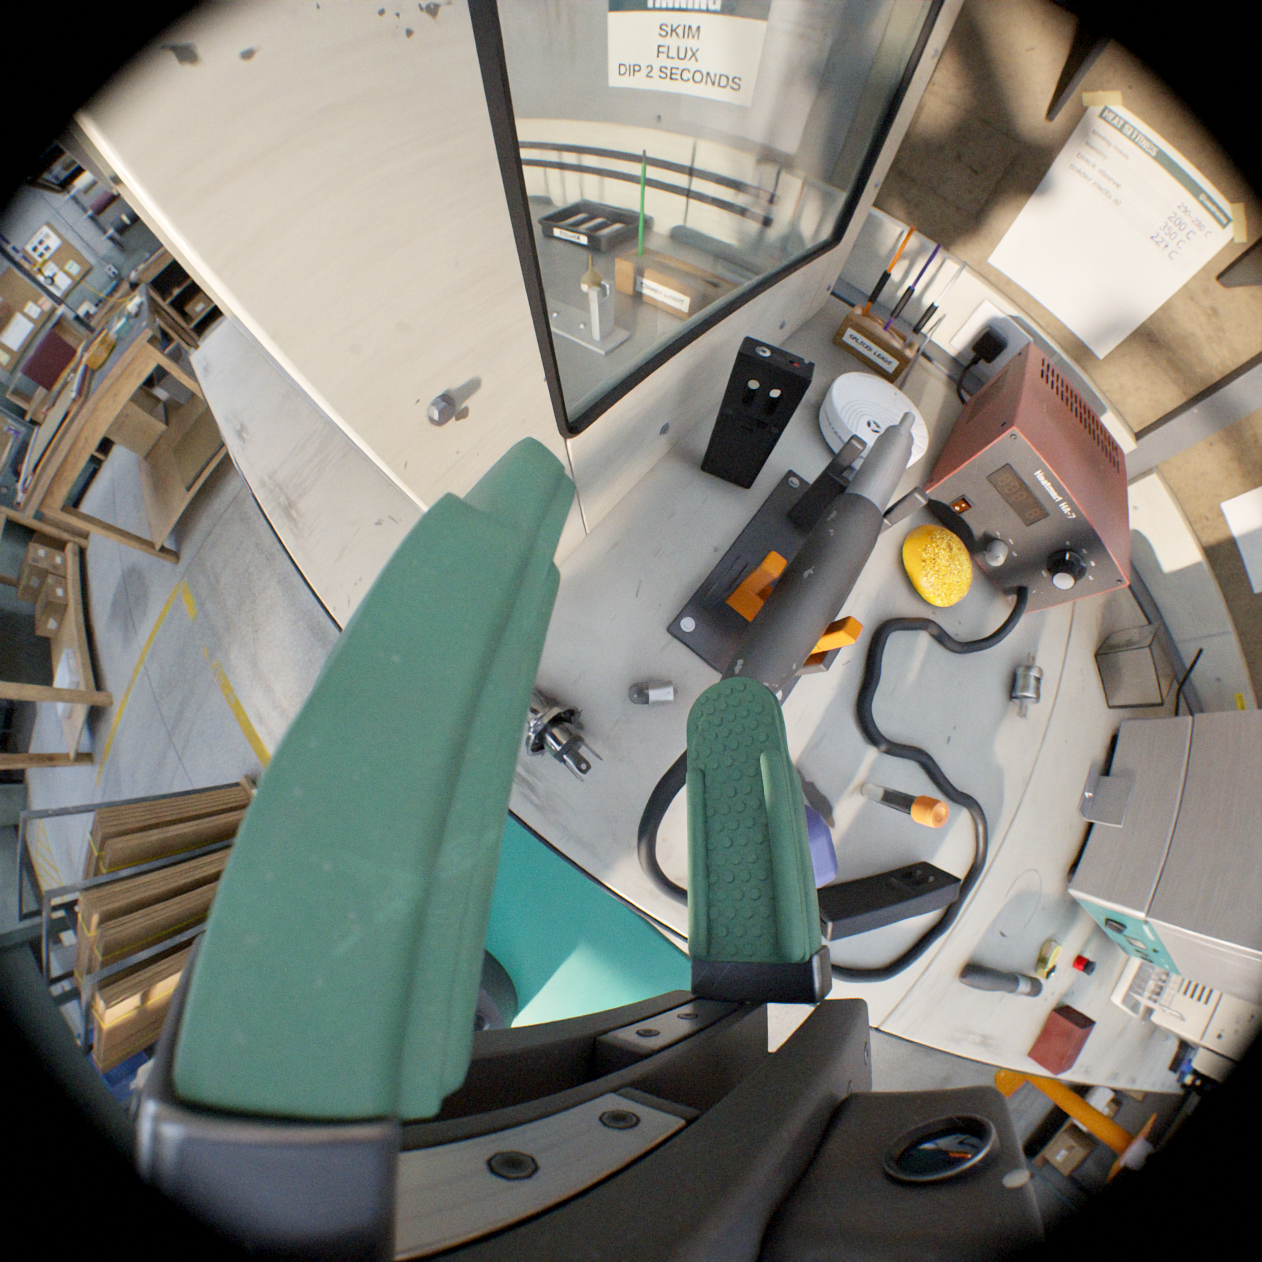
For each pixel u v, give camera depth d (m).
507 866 0.280
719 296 0.282
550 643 0.251
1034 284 0.207
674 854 0.222
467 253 0.061
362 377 0.065
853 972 0.191
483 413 0.108
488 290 0.074
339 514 0.270
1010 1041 0.154
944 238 0.246
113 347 0.494
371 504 0.272
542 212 0.395
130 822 0.426
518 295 0.083
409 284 0.057
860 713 0.239
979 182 0.162
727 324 0.201
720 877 0.073
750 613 0.219
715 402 0.296
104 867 0.303
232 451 0.289
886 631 0.249
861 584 0.268
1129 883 0.130
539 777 0.231
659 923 0.210
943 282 0.278
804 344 0.331
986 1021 0.168
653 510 0.275
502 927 0.266
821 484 0.220
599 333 0.297
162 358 0.638
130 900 0.295
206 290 0.284
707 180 0.274
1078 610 0.275
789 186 0.238
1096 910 0.158
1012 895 0.205
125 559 1.160
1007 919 0.199
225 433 0.296
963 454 0.233
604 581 0.262
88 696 0.811
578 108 0.234
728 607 0.254
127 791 0.865
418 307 0.063
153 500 1.081
